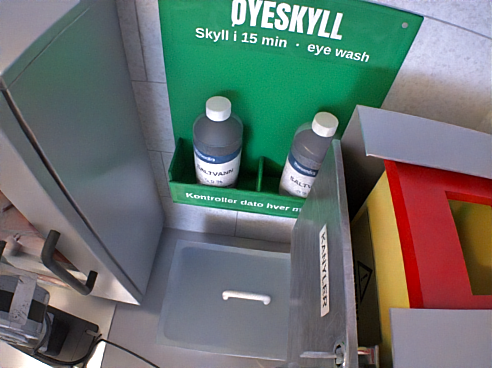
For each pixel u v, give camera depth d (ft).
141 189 1.731
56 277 1.716
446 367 0.484
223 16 1.027
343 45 1.070
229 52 1.154
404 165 0.832
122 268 1.563
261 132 1.505
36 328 1.022
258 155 1.649
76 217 1.040
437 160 0.799
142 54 1.208
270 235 2.464
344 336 0.681
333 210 0.932
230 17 1.028
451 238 0.703
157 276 2.290
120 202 1.435
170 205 2.233
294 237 1.511
